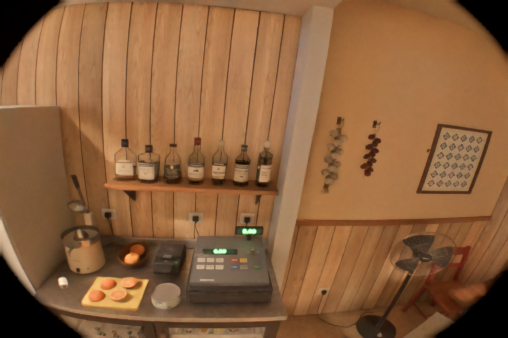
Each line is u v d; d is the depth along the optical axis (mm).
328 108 1301
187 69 1155
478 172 1549
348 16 1153
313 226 1540
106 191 1304
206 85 1191
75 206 1094
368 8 1148
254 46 1157
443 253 1366
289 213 1302
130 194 1247
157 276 1154
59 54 1047
